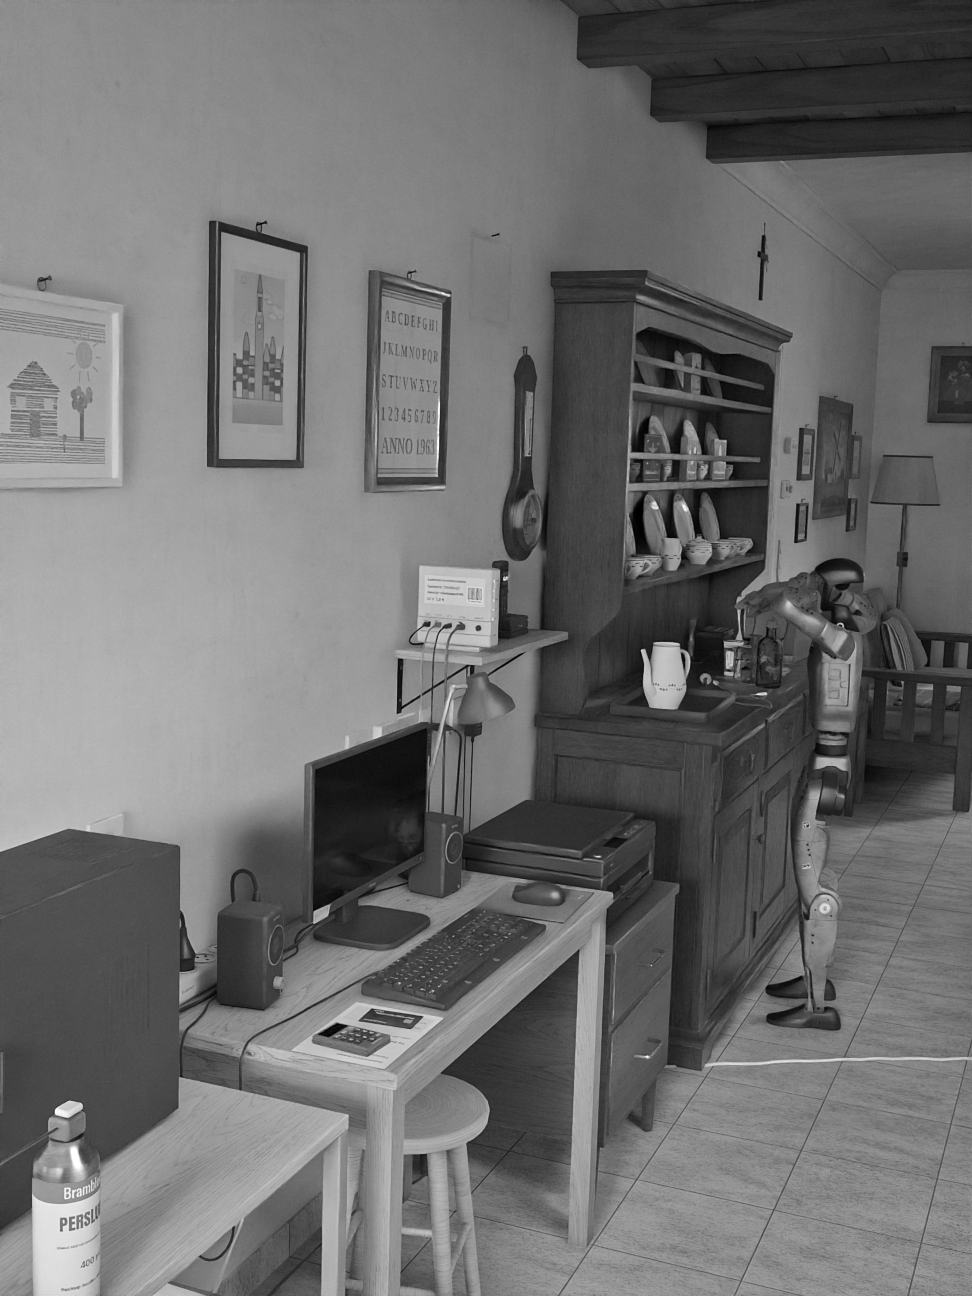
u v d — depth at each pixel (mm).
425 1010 2308
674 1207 3191
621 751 3917
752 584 6725
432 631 3195
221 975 2292
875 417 9231
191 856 2534
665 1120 3609
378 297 2965
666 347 4826
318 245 2775
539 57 3715
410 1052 2145
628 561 4119
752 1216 3163
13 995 1624
